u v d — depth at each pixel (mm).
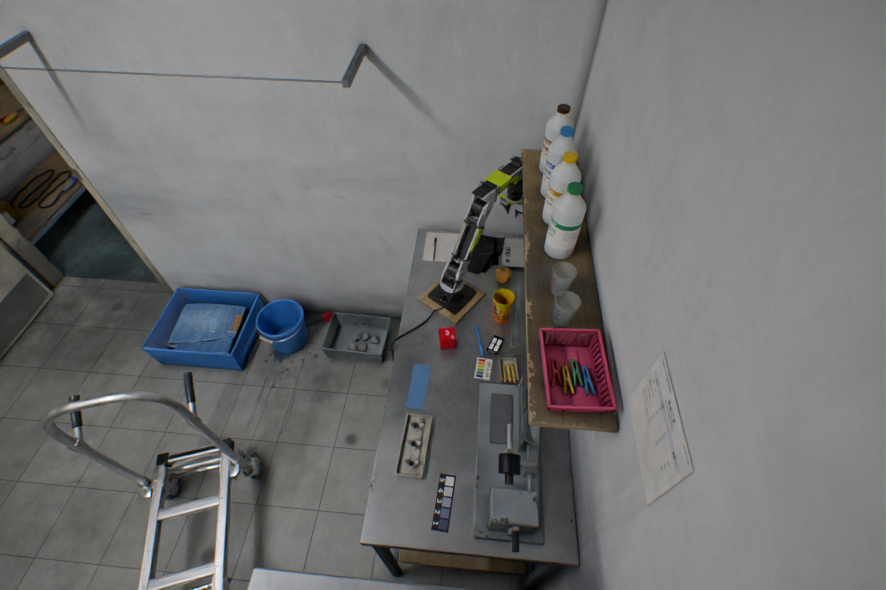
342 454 2270
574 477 1365
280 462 2246
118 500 2134
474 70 1567
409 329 1730
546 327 1169
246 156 1939
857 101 421
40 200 3183
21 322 2711
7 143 2748
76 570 1955
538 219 1432
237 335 2603
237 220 2249
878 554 369
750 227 572
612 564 987
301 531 2050
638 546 854
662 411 787
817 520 434
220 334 2566
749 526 534
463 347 1678
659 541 767
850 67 432
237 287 2691
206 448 2017
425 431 1472
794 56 512
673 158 816
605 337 1150
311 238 2303
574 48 1483
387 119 1743
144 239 2425
